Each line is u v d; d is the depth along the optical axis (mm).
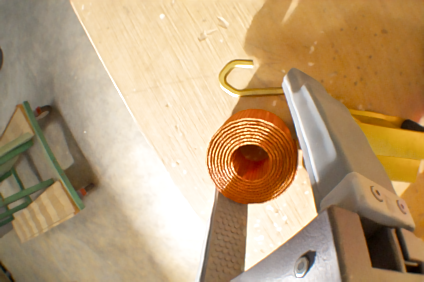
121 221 1497
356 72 150
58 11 1163
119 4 179
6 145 997
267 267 50
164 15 174
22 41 1308
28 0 1195
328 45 150
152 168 1300
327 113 76
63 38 1209
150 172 1312
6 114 1572
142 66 192
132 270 1650
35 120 1188
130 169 1343
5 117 1587
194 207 220
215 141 155
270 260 50
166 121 201
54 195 1255
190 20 171
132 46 188
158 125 204
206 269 122
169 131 203
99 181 1441
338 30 145
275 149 147
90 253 1743
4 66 1433
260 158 190
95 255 1729
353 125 82
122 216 1479
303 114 88
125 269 1671
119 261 1656
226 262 130
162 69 188
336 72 155
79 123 1350
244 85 176
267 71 169
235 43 168
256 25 160
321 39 151
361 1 131
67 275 2054
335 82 157
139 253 1555
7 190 1922
